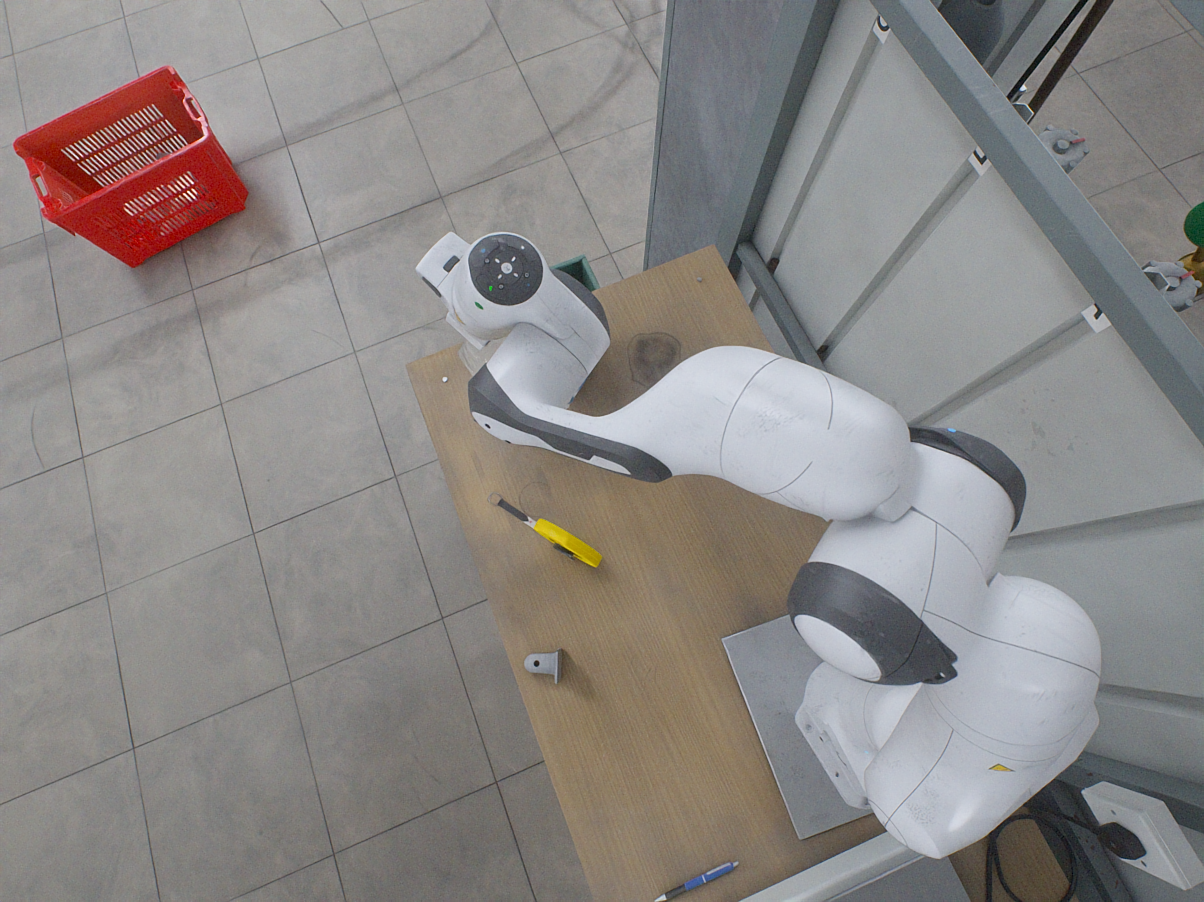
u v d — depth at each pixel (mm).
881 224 852
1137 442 614
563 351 578
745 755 915
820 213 981
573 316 573
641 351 1107
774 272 1208
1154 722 734
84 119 1981
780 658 942
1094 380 632
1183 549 612
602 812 902
